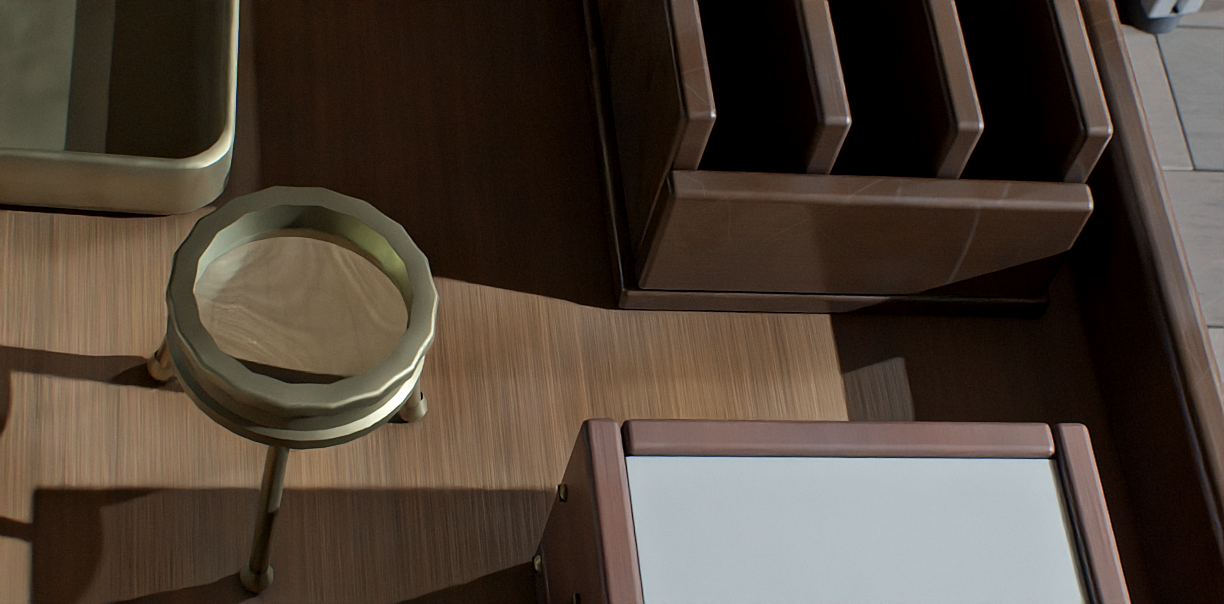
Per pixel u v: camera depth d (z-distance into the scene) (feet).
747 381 1.864
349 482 1.750
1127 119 1.918
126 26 1.925
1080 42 1.843
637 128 1.860
